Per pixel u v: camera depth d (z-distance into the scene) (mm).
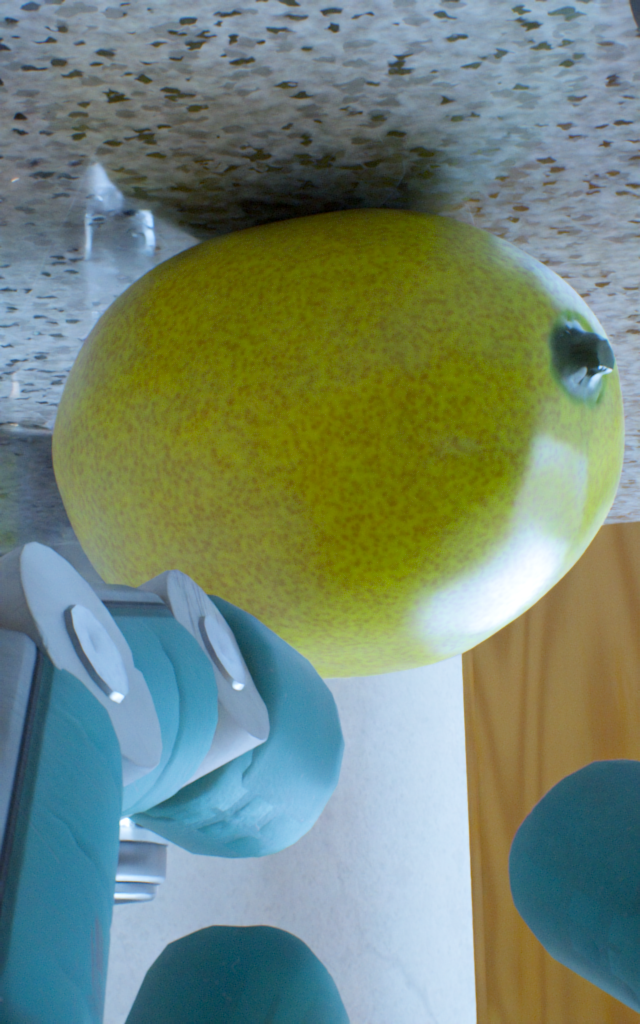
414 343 318
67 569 158
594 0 281
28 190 343
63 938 121
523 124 322
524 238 373
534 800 1012
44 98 307
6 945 116
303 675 200
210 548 331
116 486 337
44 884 124
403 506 319
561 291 333
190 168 336
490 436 318
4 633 145
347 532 321
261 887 1006
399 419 317
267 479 322
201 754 178
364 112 316
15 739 134
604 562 1017
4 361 439
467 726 1035
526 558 330
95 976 123
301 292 325
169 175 338
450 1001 1233
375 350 318
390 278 324
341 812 1106
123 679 155
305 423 319
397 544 322
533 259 338
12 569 150
